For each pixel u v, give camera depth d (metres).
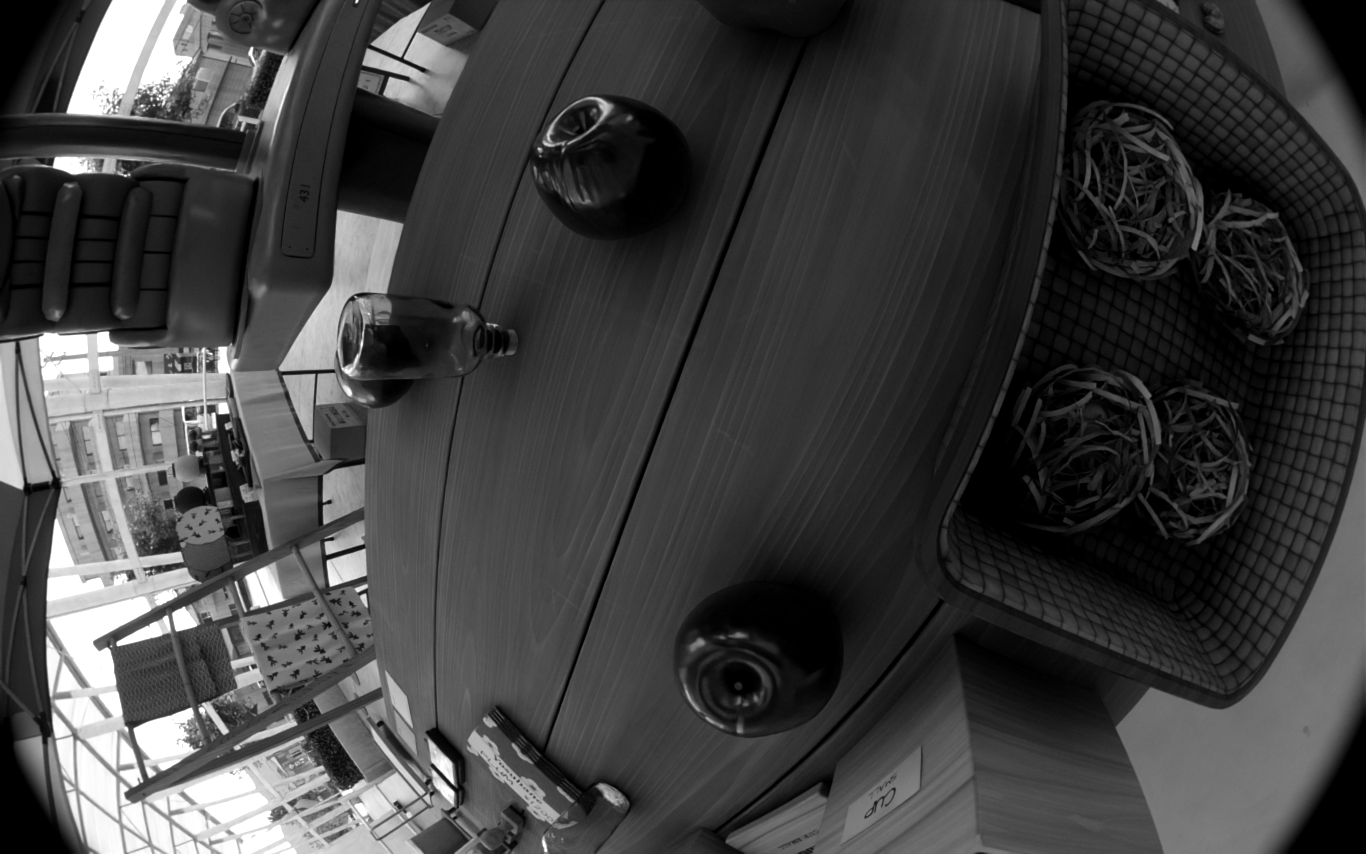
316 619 0.904
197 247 0.158
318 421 1.738
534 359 0.228
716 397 0.182
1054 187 0.064
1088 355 0.109
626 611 0.216
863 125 0.141
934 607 0.147
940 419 0.142
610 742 0.237
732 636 0.129
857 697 0.163
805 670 0.121
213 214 0.164
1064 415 0.091
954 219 0.131
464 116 0.251
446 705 0.348
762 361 0.172
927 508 0.085
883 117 0.137
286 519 1.038
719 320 0.179
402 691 0.407
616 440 0.208
